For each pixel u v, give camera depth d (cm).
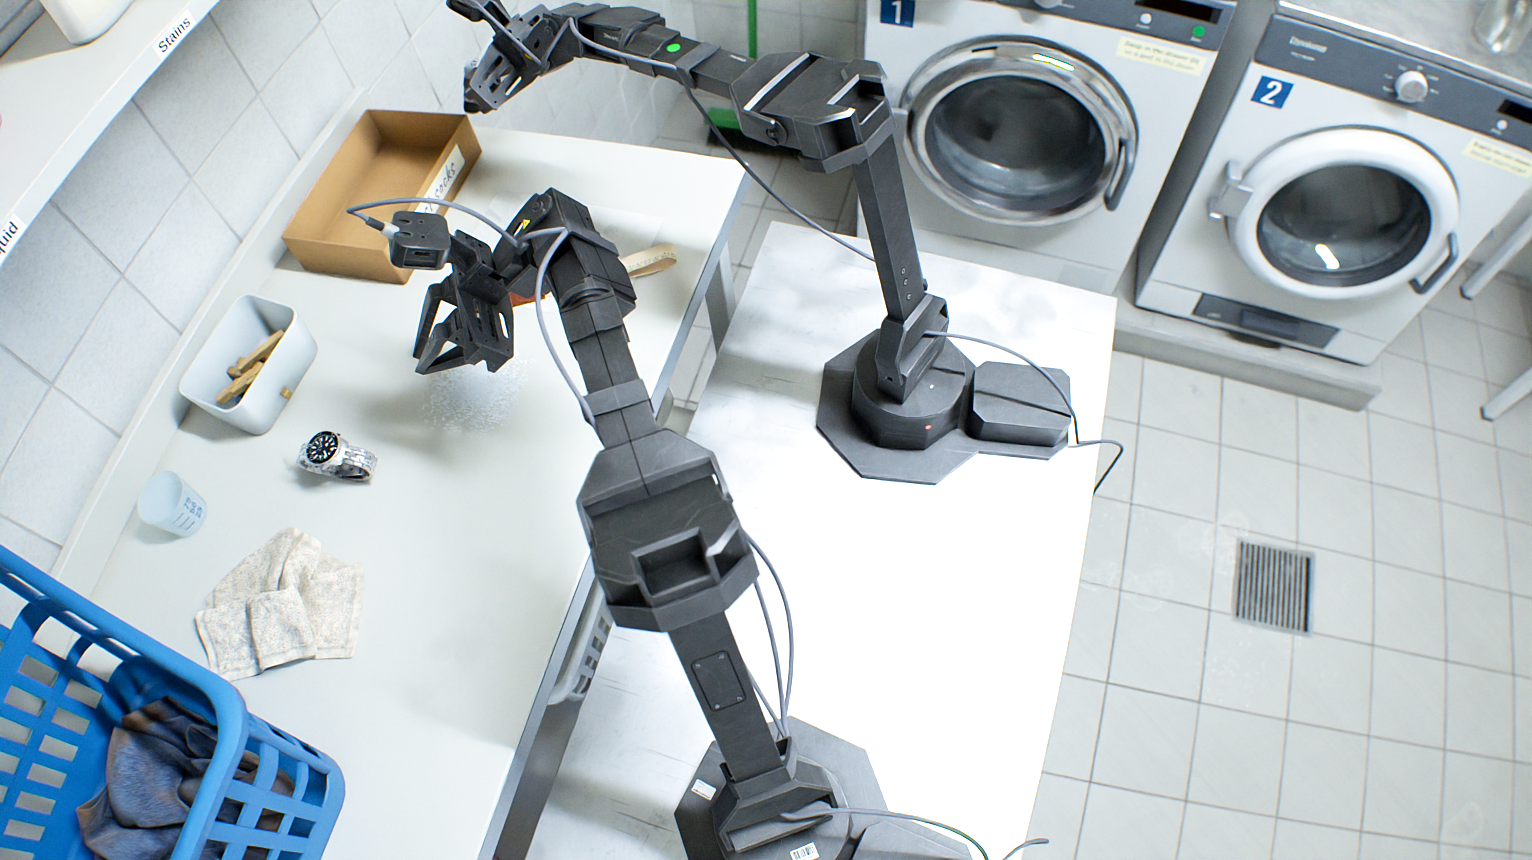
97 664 79.8
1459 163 120.8
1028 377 96.7
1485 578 161.8
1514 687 149.5
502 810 74.0
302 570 80.0
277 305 92.3
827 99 66.3
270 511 87.7
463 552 84.3
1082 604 167.9
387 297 100.5
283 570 79.2
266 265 102.8
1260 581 166.8
